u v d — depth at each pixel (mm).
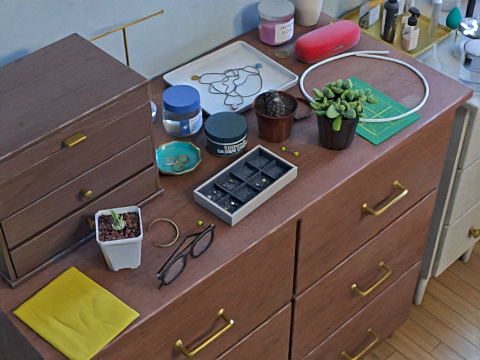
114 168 1224
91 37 1450
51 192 1151
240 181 1350
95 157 1183
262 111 1416
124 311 1150
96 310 1151
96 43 1466
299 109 1517
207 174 1379
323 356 1757
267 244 1316
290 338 1598
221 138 1381
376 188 1506
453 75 1770
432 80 1585
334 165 1393
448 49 1851
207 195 1329
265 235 1268
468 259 2344
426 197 1713
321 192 1340
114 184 1243
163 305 1162
